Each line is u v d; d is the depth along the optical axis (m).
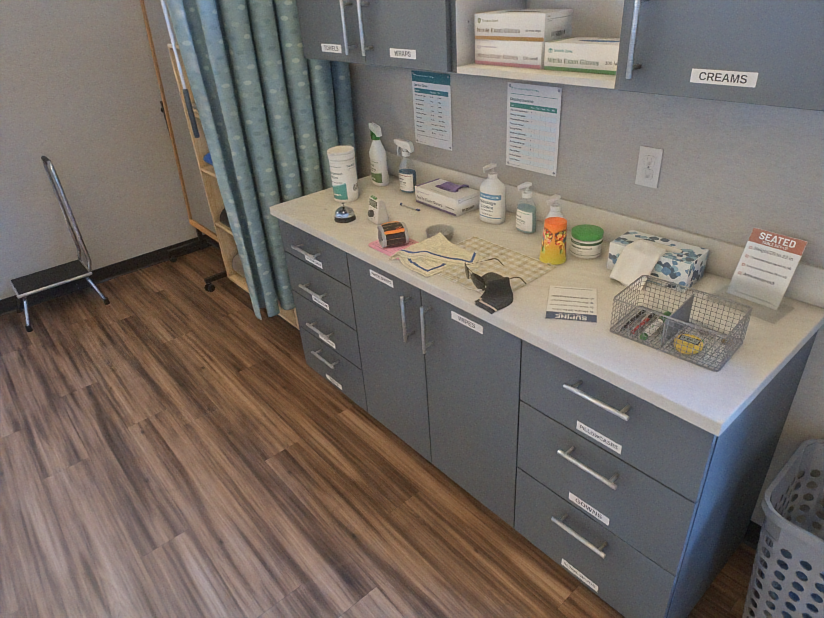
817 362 1.494
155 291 3.717
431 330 1.781
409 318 1.854
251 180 2.342
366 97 2.534
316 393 2.694
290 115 2.359
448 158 2.277
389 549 1.938
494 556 1.890
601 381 1.316
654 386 1.200
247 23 2.110
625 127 1.655
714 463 1.215
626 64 1.235
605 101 1.672
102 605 1.827
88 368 2.996
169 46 2.950
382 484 2.187
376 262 1.840
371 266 1.914
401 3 1.680
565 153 1.846
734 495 1.499
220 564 1.929
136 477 2.300
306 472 2.265
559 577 1.811
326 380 2.777
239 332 3.212
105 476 2.316
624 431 1.320
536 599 1.753
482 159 2.137
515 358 1.521
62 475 2.336
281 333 3.175
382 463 2.281
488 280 1.635
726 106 1.429
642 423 1.269
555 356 1.401
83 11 3.300
